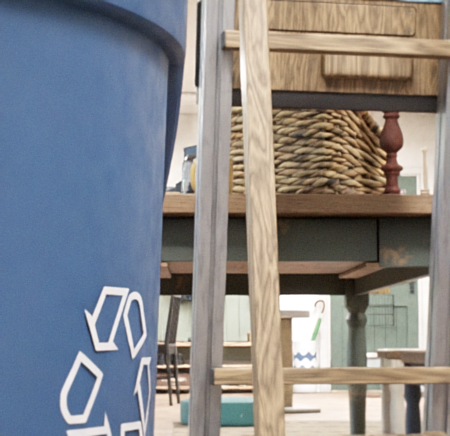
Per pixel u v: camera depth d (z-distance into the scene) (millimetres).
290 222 2540
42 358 891
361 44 2184
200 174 2189
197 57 2220
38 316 889
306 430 7092
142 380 1015
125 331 979
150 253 1033
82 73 930
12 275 874
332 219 2543
